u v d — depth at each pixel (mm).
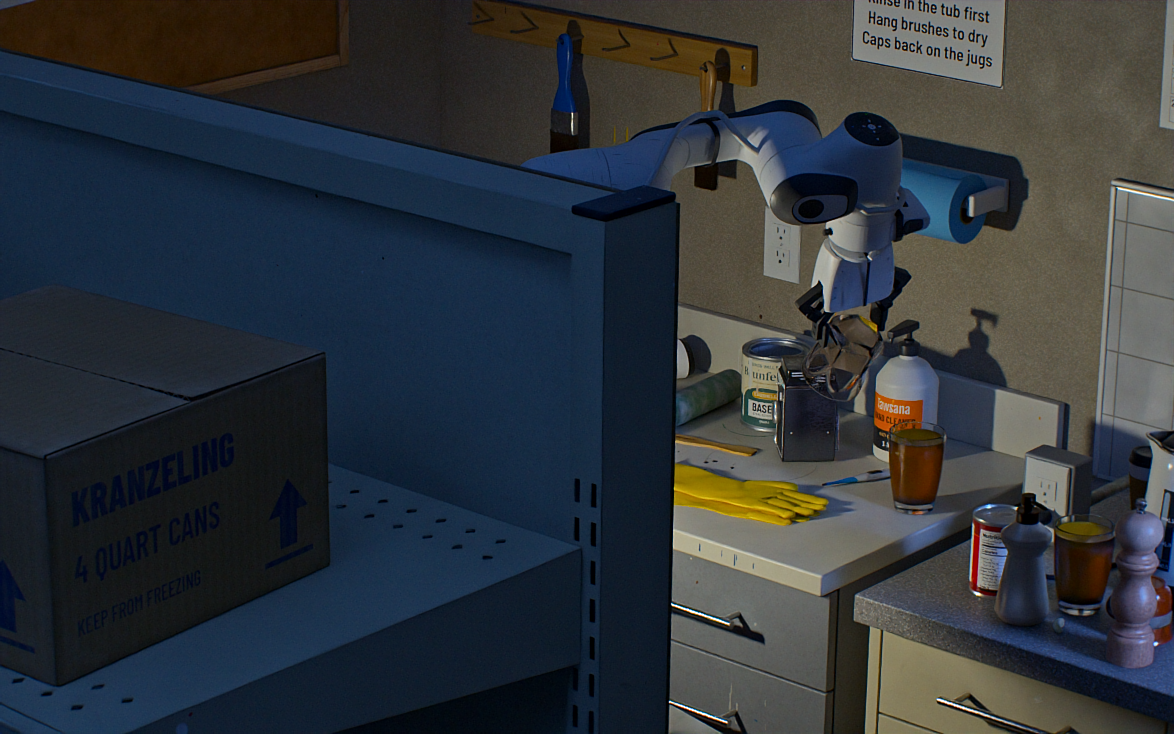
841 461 4527
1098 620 3949
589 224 1780
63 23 4524
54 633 1625
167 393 1692
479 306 1890
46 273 2180
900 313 4660
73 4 4531
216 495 1711
